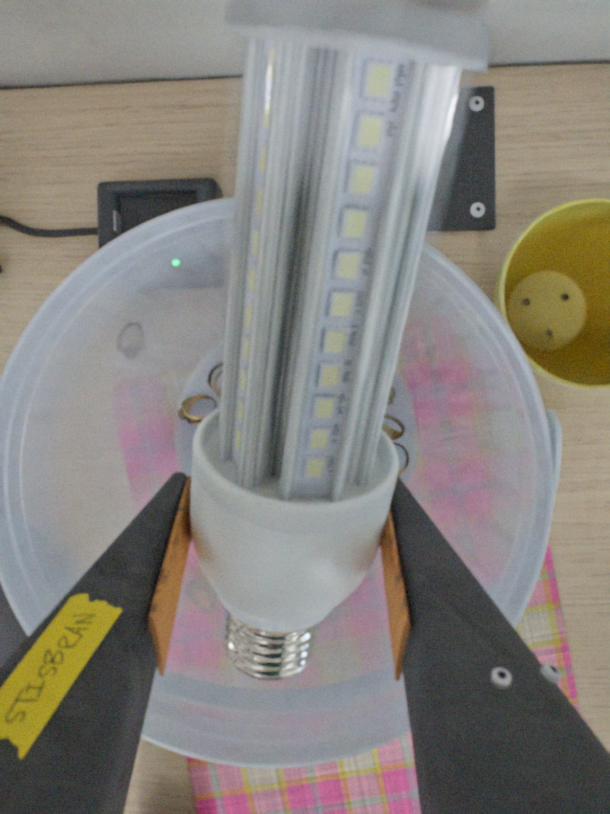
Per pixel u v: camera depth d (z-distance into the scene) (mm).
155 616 117
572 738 95
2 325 409
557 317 385
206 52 371
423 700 104
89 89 401
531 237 344
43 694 99
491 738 94
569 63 389
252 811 409
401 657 121
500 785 88
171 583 131
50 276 406
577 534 394
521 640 112
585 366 359
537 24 346
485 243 390
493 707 99
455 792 89
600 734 397
